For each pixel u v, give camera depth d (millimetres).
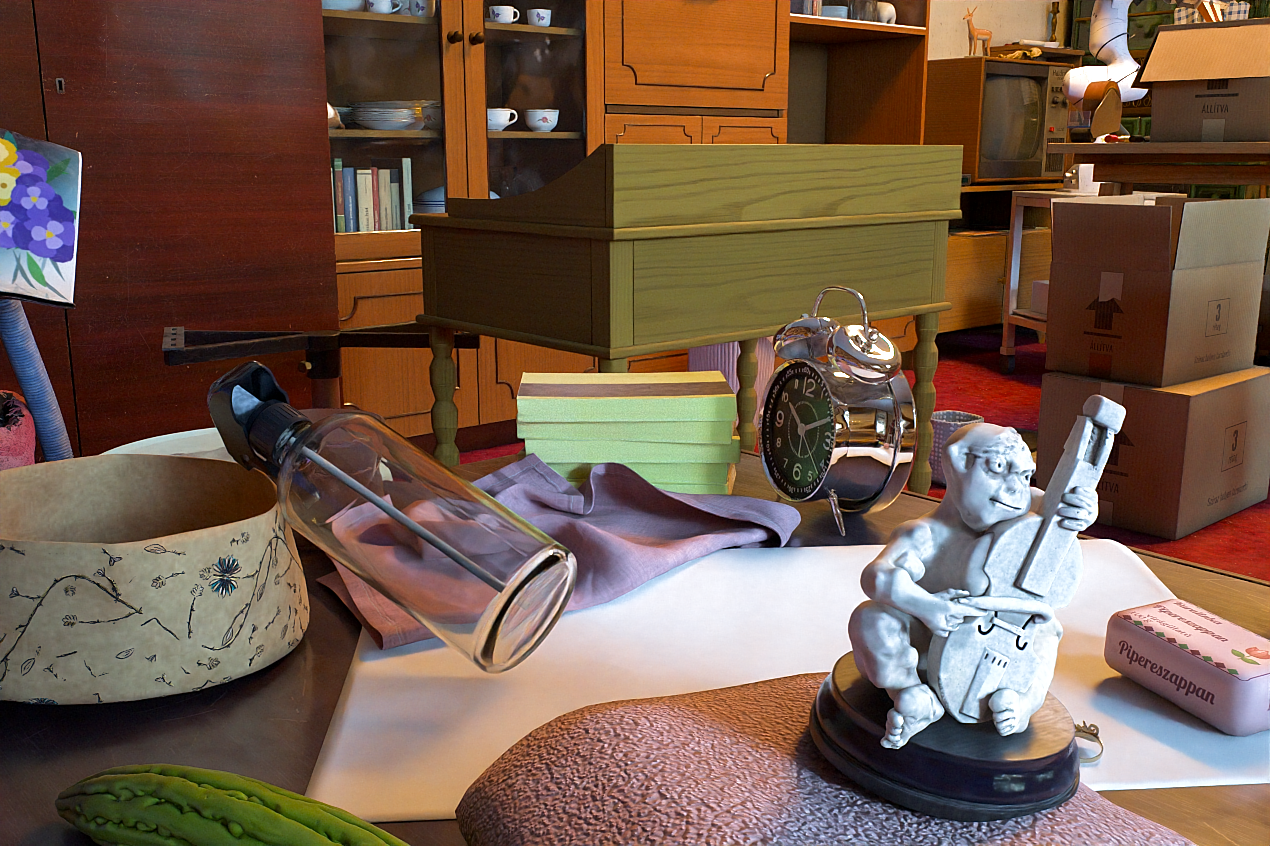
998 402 3675
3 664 557
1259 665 556
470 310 1657
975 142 4262
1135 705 589
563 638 667
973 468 407
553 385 943
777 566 748
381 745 550
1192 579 763
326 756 540
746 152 1522
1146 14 4813
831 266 1690
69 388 2247
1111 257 2414
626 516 887
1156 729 564
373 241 2771
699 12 3294
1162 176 2934
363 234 2752
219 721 574
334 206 2807
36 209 1618
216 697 600
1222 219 2392
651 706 474
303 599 660
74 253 1633
